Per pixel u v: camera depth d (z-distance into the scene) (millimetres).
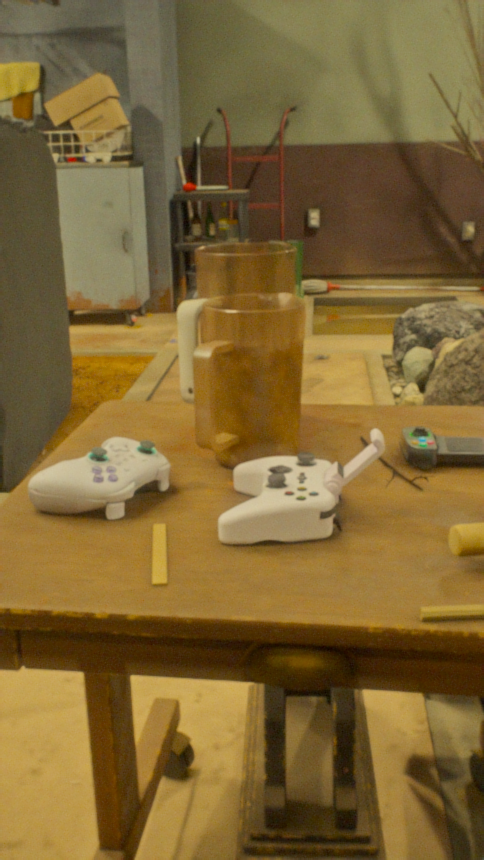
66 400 3538
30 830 1342
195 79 5804
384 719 1581
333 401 3453
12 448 2757
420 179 5866
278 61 5728
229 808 1377
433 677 731
